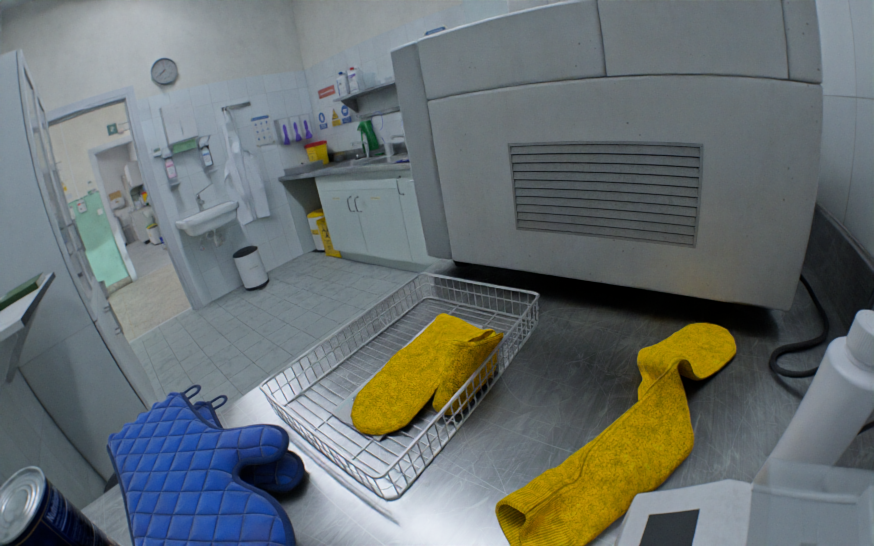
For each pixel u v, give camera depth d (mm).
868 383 92
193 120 2466
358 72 2782
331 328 2239
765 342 310
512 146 463
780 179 271
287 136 3290
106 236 3748
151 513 179
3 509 87
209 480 217
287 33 3103
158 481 210
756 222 307
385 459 293
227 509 193
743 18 225
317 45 3103
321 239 3630
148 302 3248
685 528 128
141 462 227
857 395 96
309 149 3518
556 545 186
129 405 1065
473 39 422
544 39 370
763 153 274
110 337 1082
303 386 403
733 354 307
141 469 219
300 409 365
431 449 279
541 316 464
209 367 1974
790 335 303
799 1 174
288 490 251
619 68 336
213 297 2980
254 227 3258
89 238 3528
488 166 500
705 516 125
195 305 2831
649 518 153
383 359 434
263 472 258
